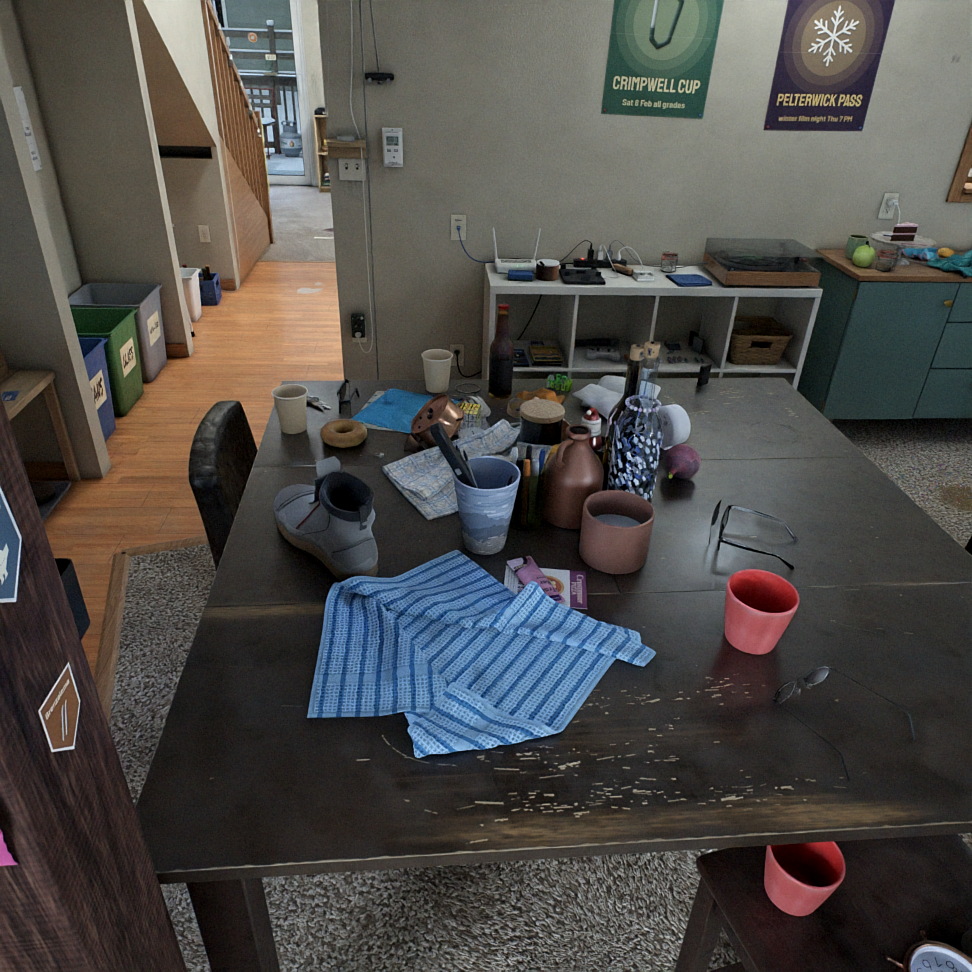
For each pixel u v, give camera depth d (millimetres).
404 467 1613
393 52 3145
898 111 3383
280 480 1578
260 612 1227
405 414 1850
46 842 600
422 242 3549
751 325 3767
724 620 1246
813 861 1161
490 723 1042
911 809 953
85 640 2452
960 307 3399
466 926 1717
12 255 2801
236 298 5439
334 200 3429
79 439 3199
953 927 1126
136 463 3418
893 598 1309
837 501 1575
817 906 1111
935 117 3405
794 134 3405
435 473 1575
